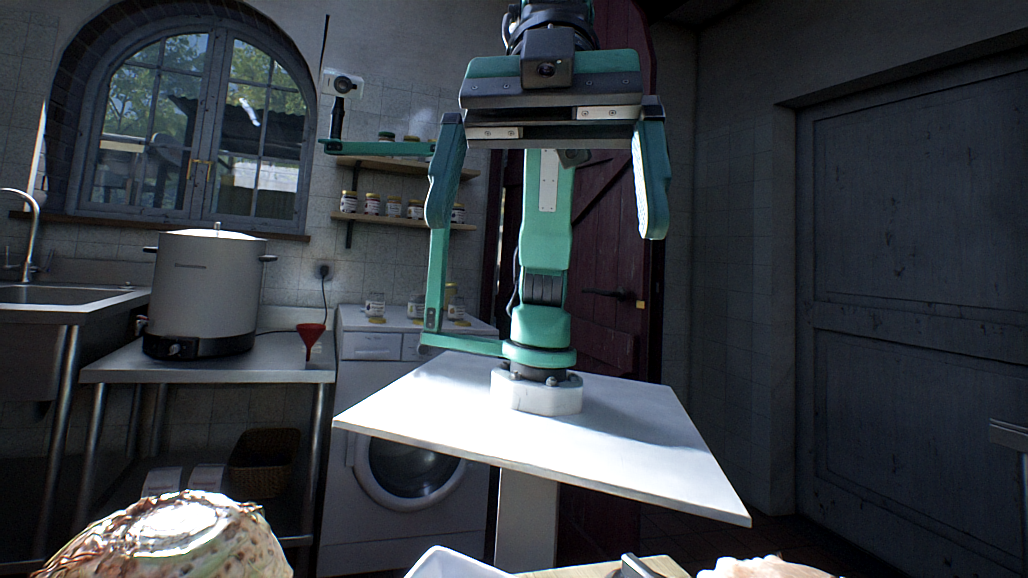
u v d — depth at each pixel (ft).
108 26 6.683
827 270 6.963
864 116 6.717
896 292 6.101
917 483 5.684
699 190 8.798
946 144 5.765
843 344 6.645
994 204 5.291
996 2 5.033
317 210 6.873
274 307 6.534
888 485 5.961
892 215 6.236
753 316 7.426
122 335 5.396
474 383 2.899
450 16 7.754
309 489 4.591
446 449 1.943
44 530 3.966
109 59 7.021
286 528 4.622
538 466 1.818
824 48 6.792
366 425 2.086
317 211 6.871
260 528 0.726
